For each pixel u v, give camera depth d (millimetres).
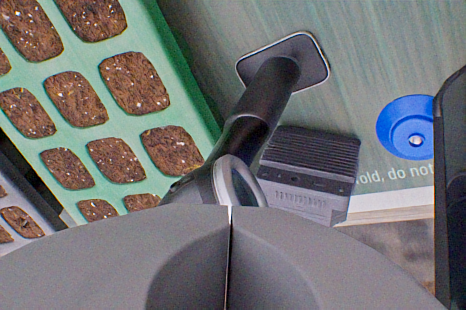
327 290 57
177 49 309
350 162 331
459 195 218
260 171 330
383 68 319
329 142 349
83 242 68
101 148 380
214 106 379
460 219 206
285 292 68
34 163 419
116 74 324
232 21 334
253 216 96
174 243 70
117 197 410
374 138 357
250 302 81
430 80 314
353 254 70
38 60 341
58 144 390
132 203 414
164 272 62
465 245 193
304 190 316
